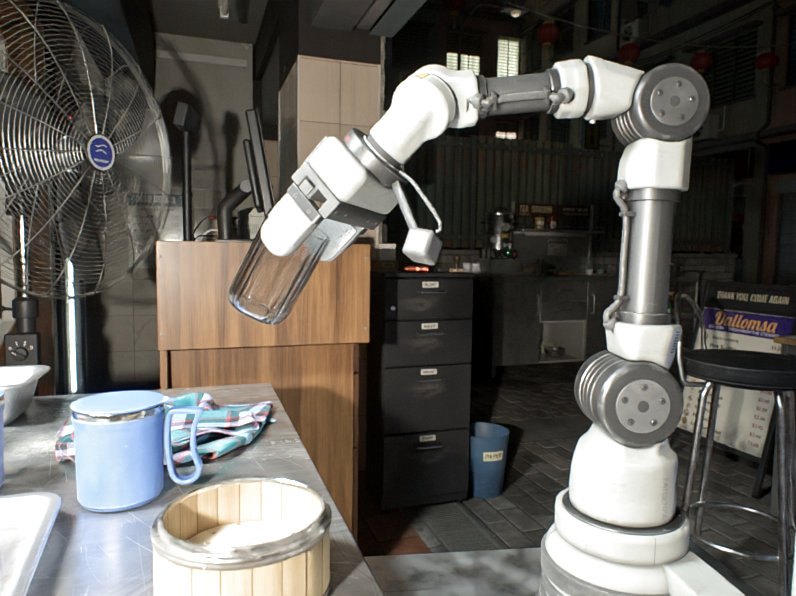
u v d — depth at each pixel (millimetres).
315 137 2445
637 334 505
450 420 2465
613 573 495
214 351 1668
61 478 655
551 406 4162
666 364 512
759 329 2796
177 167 4116
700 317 1870
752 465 3050
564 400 4328
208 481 653
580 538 515
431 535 2251
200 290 1519
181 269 1500
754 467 3022
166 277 1489
